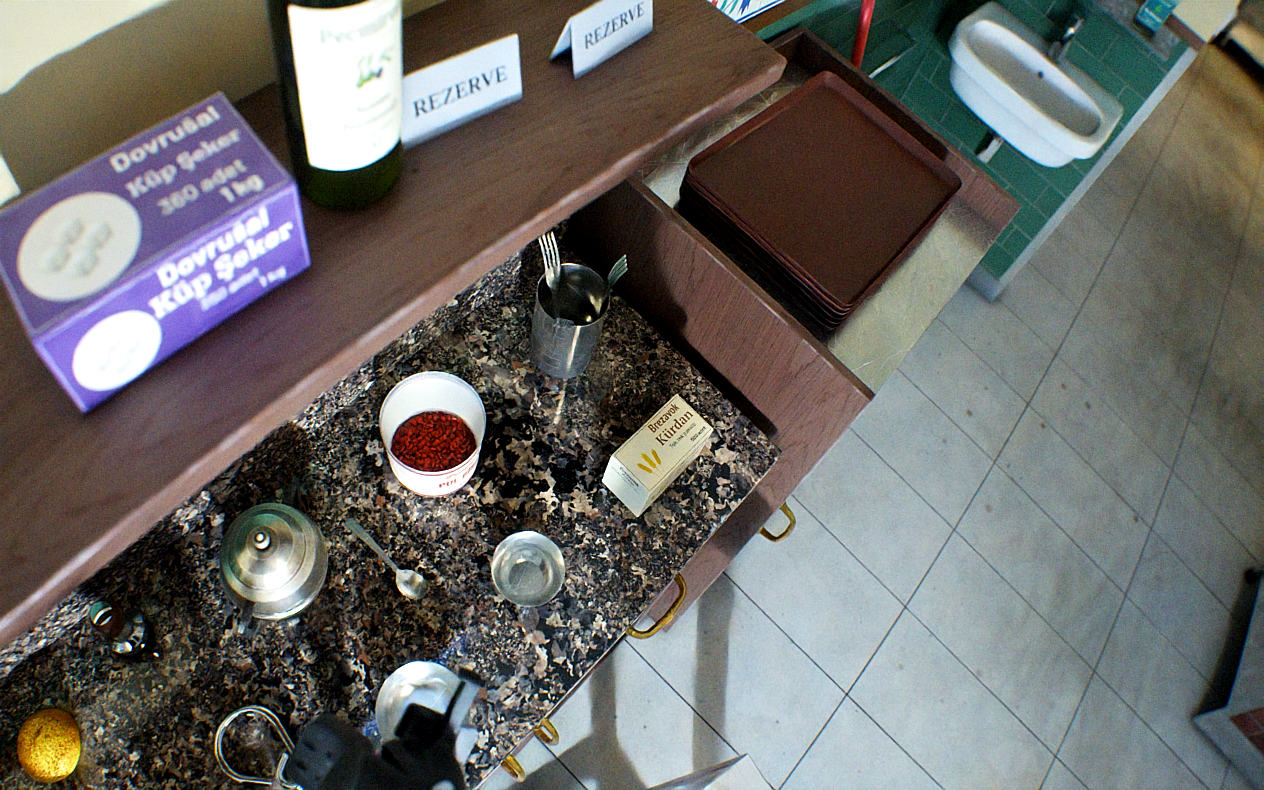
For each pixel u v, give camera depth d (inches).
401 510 36.33
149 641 30.45
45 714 27.17
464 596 35.10
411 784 17.53
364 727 31.36
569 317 42.97
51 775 26.25
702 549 57.99
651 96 25.01
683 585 42.67
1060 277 111.03
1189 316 115.71
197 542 33.25
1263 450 105.19
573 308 42.28
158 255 15.00
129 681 29.67
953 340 98.97
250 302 18.18
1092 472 94.06
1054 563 86.00
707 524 39.49
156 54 18.51
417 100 21.01
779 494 47.08
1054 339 104.05
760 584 77.09
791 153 45.34
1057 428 96.14
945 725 73.82
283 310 18.39
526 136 22.91
